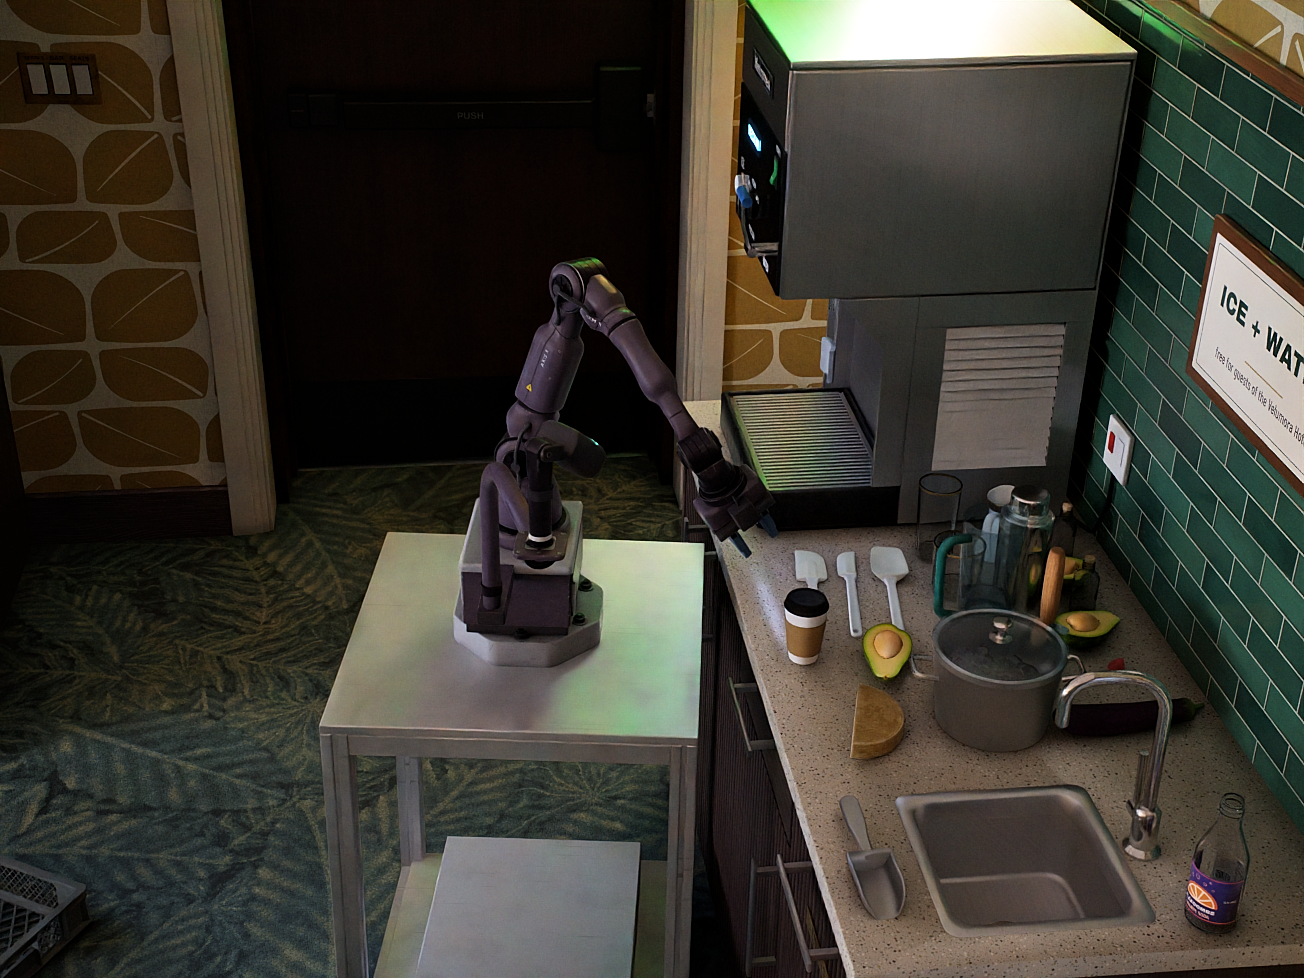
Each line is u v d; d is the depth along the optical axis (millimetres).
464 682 2664
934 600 2621
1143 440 2750
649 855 3598
